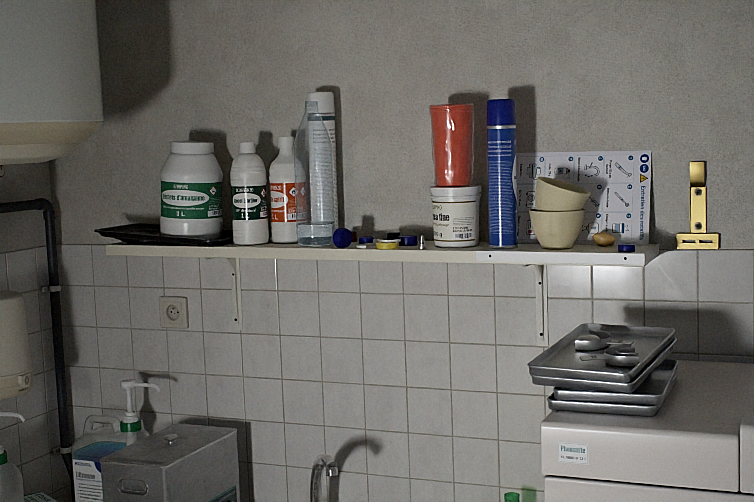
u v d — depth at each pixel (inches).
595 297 90.80
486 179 93.71
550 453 70.18
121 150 108.31
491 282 94.28
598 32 88.54
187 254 97.85
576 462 69.55
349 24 97.10
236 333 105.14
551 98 90.68
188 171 97.60
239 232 96.71
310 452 103.34
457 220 89.10
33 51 80.53
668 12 86.21
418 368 97.93
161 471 91.26
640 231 87.61
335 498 102.83
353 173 98.60
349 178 98.81
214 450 98.28
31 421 109.49
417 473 99.14
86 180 110.42
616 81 88.42
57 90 82.24
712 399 74.22
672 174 87.51
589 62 89.10
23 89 80.17
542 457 70.43
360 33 96.78
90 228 110.90
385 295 98.39
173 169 97.94
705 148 86.27
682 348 88.46
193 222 98.16
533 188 91.45
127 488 93.39
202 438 98.58
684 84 86.35
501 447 95.66
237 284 104.24
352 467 101.75
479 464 96.65
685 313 88.06
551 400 72.85
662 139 87.51
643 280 89.13
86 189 110.54
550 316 92.54
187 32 103.78
